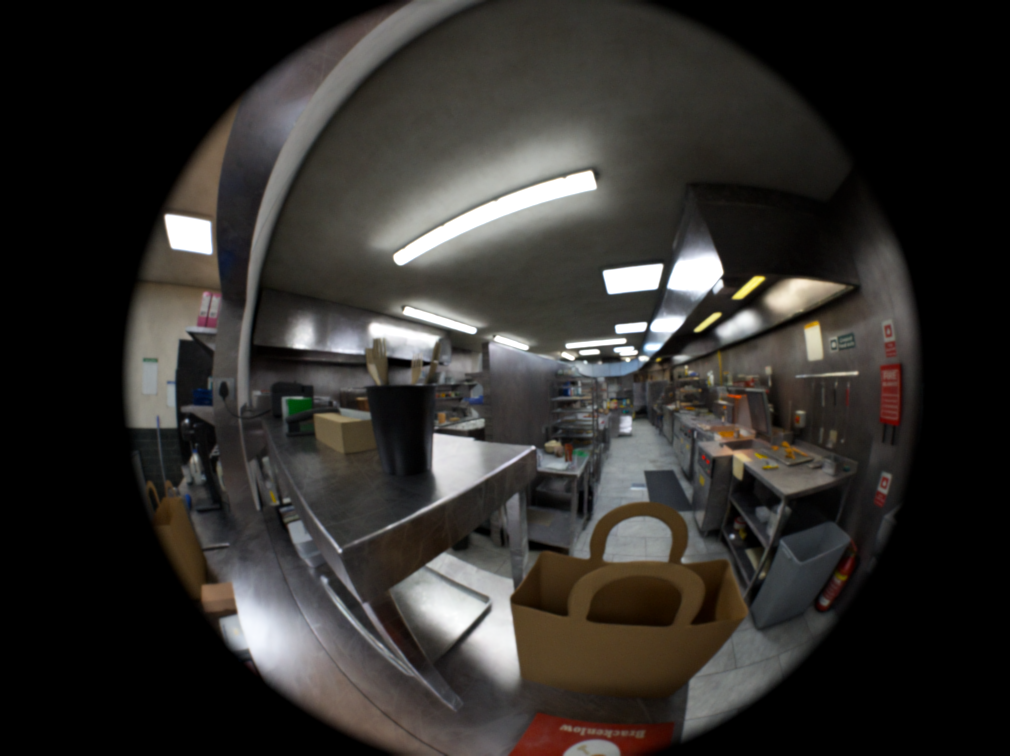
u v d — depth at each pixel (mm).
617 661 116
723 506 1366
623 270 1868
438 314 3071
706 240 817
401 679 119
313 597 229
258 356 1711
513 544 328
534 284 2309
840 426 528
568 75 323
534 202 1024
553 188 923
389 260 1551
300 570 291
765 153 317
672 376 5766
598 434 3152
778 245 568
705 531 1434
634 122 497
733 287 772
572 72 306
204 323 352
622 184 907
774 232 567
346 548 87
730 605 104
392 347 2895
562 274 2084
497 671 180
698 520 1553
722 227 718
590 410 3084
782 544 486
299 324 1691
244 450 499
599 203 1091
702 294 1058
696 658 74
